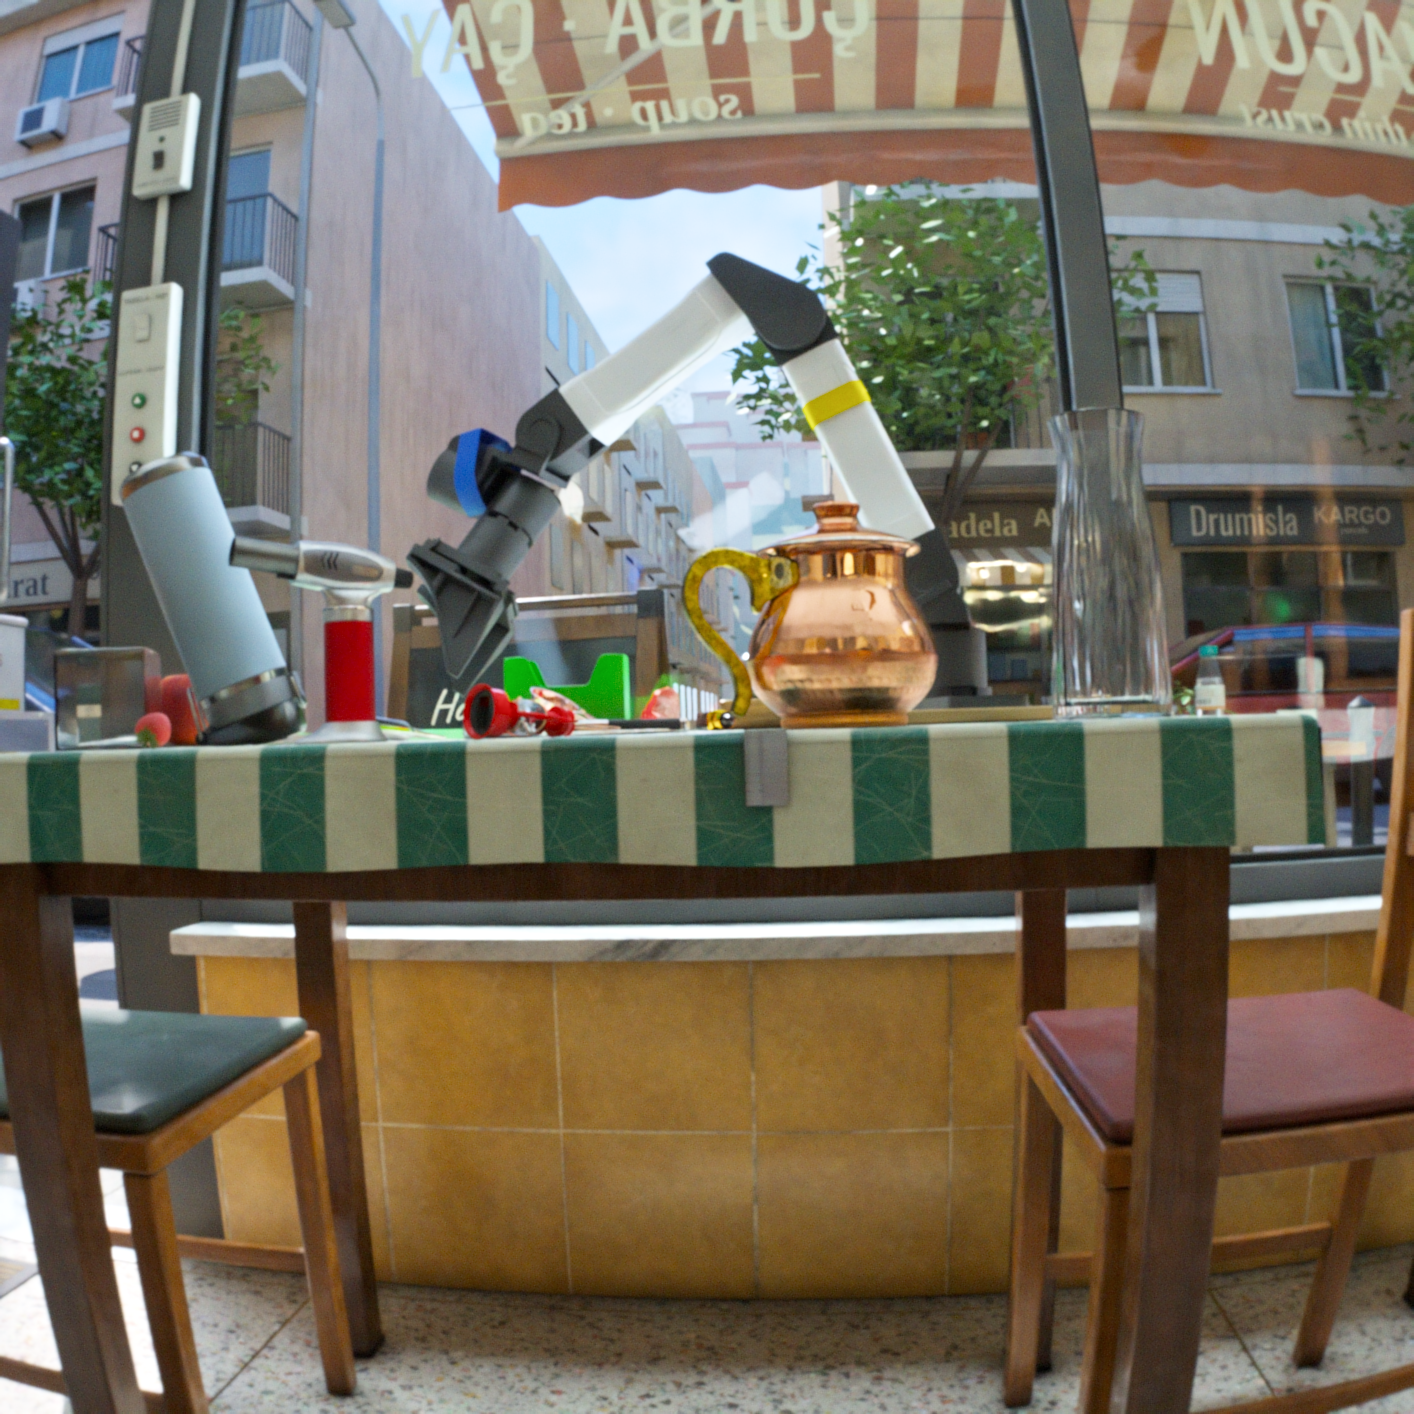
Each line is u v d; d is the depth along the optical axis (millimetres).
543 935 1522
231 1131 1628
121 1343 851
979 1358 1334
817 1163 1536
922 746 705
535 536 1173
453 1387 1310
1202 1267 727
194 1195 1663
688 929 1539
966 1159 1514
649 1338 1443
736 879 779
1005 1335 1327
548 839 730
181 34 1665
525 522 1157
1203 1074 729
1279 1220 1463
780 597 821
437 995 1593
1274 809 678
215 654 972
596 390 1139
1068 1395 1218
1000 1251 1508
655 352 1130
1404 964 1167
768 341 1085
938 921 1521
